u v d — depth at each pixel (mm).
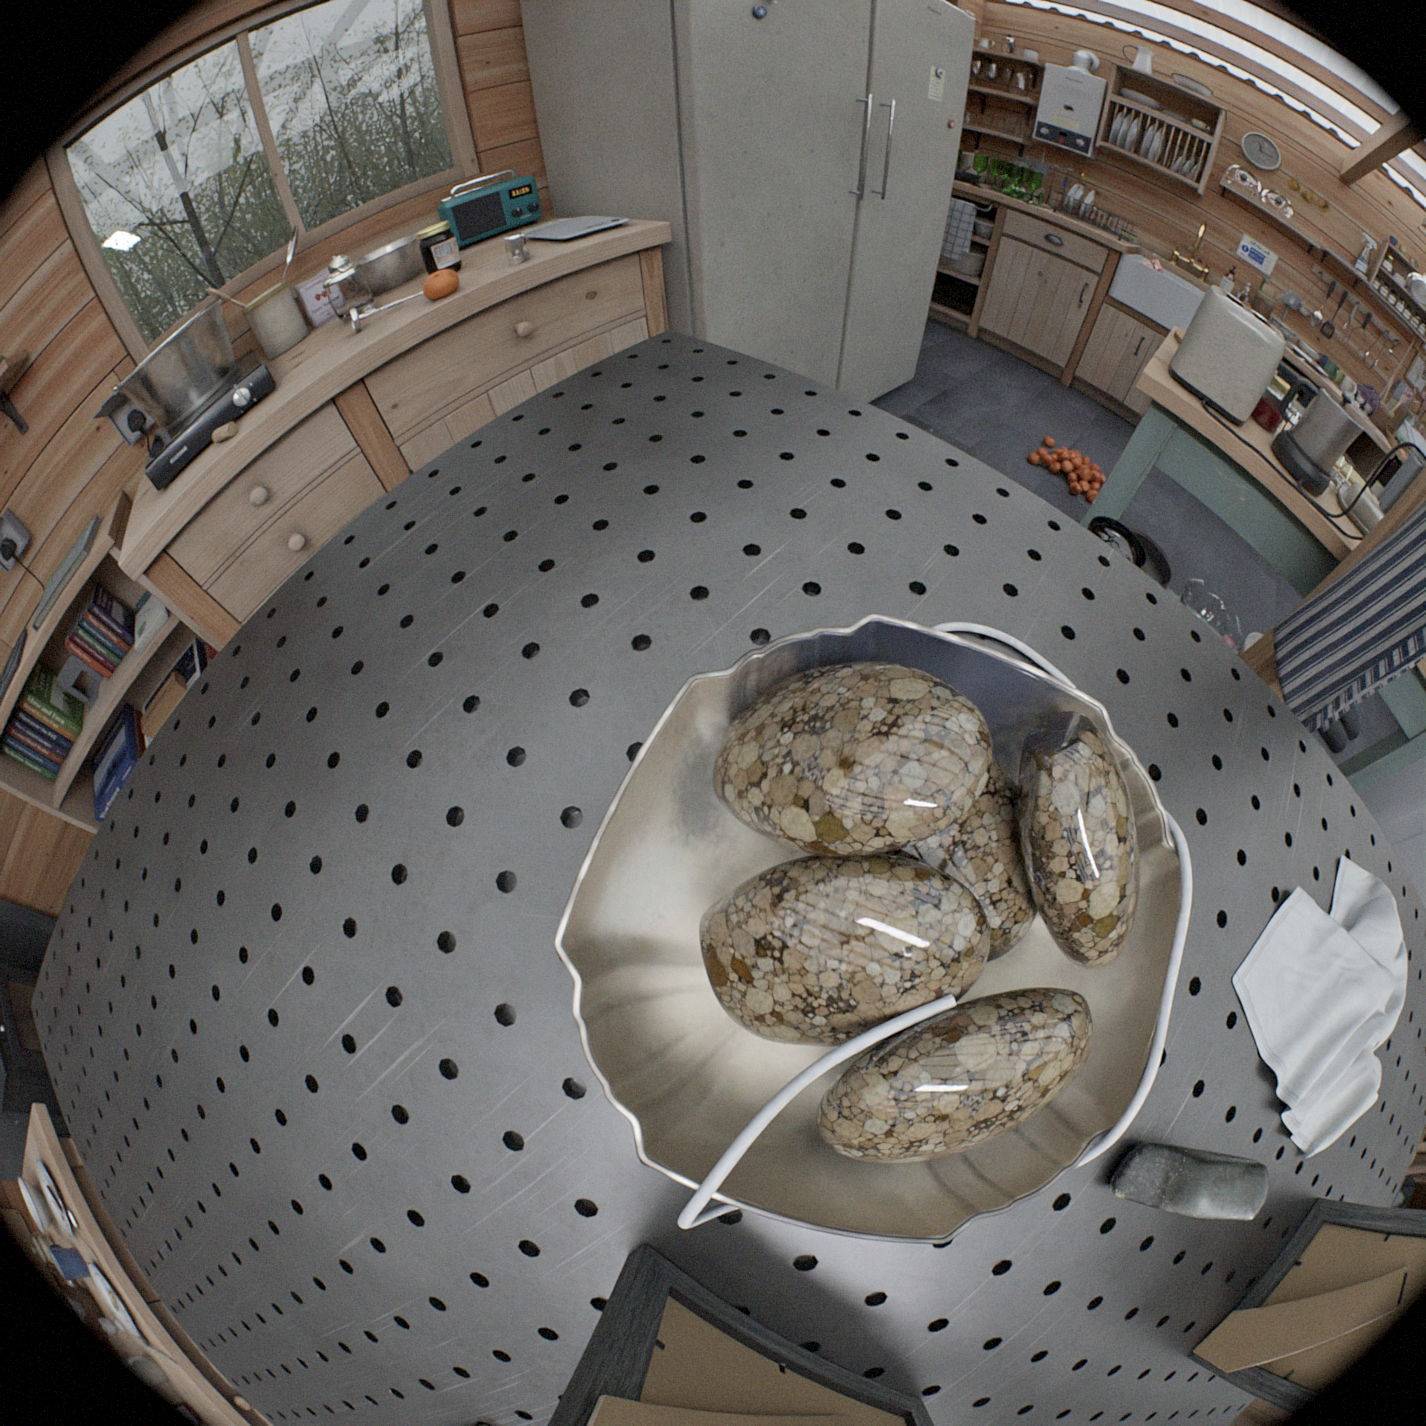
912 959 165
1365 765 542
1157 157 845
